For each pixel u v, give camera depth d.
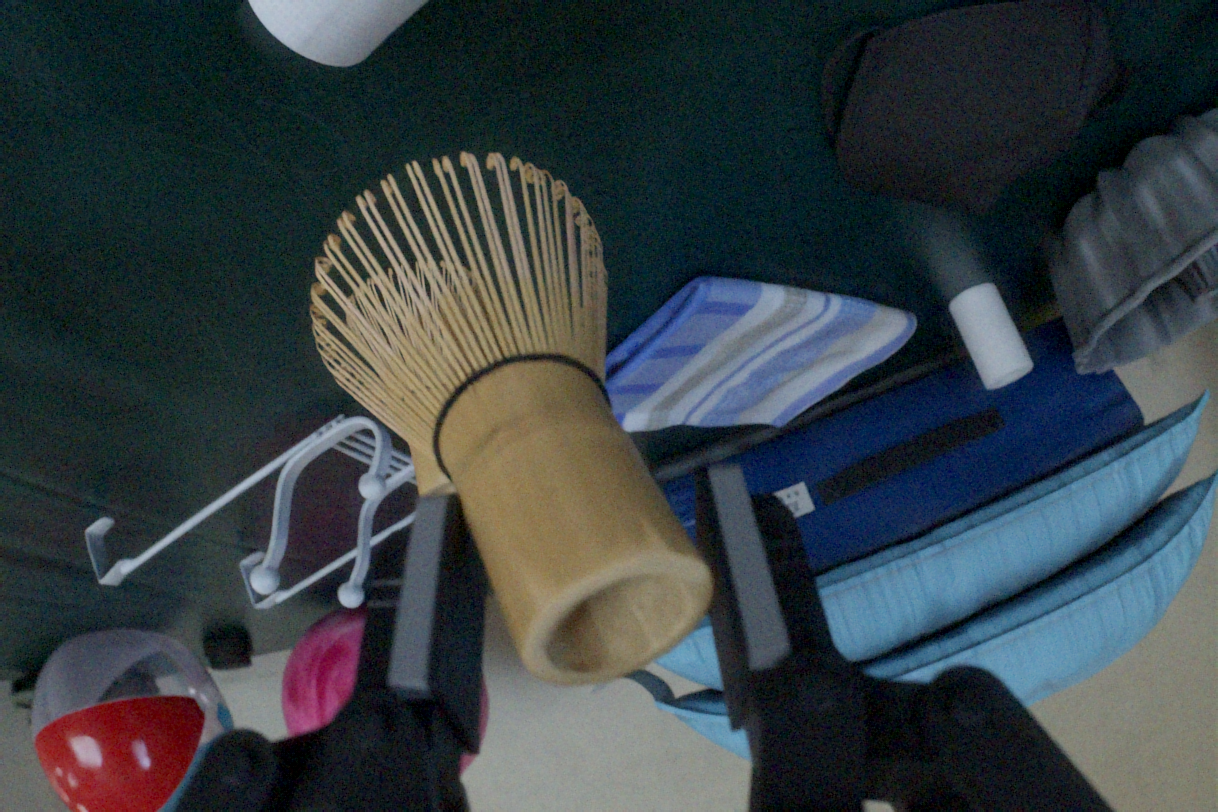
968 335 0.523
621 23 0.216
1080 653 0.503
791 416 0.607
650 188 0.306
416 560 0.099
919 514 0.584
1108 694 1.167
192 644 0.956
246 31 0.168
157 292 0.256
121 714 0.635
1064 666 0.508
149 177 0.201
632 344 0.428
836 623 0.549
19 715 0.995
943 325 0.585
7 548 0.429
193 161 0.204
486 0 0.191
